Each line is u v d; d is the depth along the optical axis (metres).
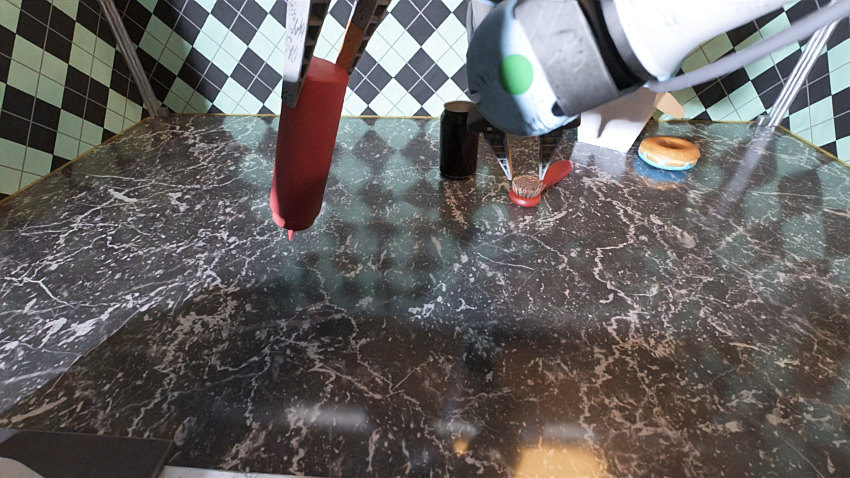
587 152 0.728
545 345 0.383
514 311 0.419
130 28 0.807
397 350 0.381
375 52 0.802
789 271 0.463
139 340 0.394
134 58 0.837
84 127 0.744
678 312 0.415
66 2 0.701
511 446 0.307
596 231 0.531
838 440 0.308
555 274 0.464
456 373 0.360
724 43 0.746
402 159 0.714
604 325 0.402
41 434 0.274
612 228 0.536
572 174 0.660
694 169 0.669
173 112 0.917
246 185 0.644
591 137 0.749
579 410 0.330
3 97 0.608
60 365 0.372
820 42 0.721
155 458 0.260
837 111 0.693
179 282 0.461
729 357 0.370
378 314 0.418
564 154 0.722
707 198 0.595
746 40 0.740
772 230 0.528
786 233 0.522
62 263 0.491
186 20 0.790
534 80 0.170
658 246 0.504
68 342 0.393
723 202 0.585
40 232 0.545
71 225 0.558
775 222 0.543
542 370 0.361
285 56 0.286
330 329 0.402
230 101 0.890
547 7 0.147
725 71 0.128
